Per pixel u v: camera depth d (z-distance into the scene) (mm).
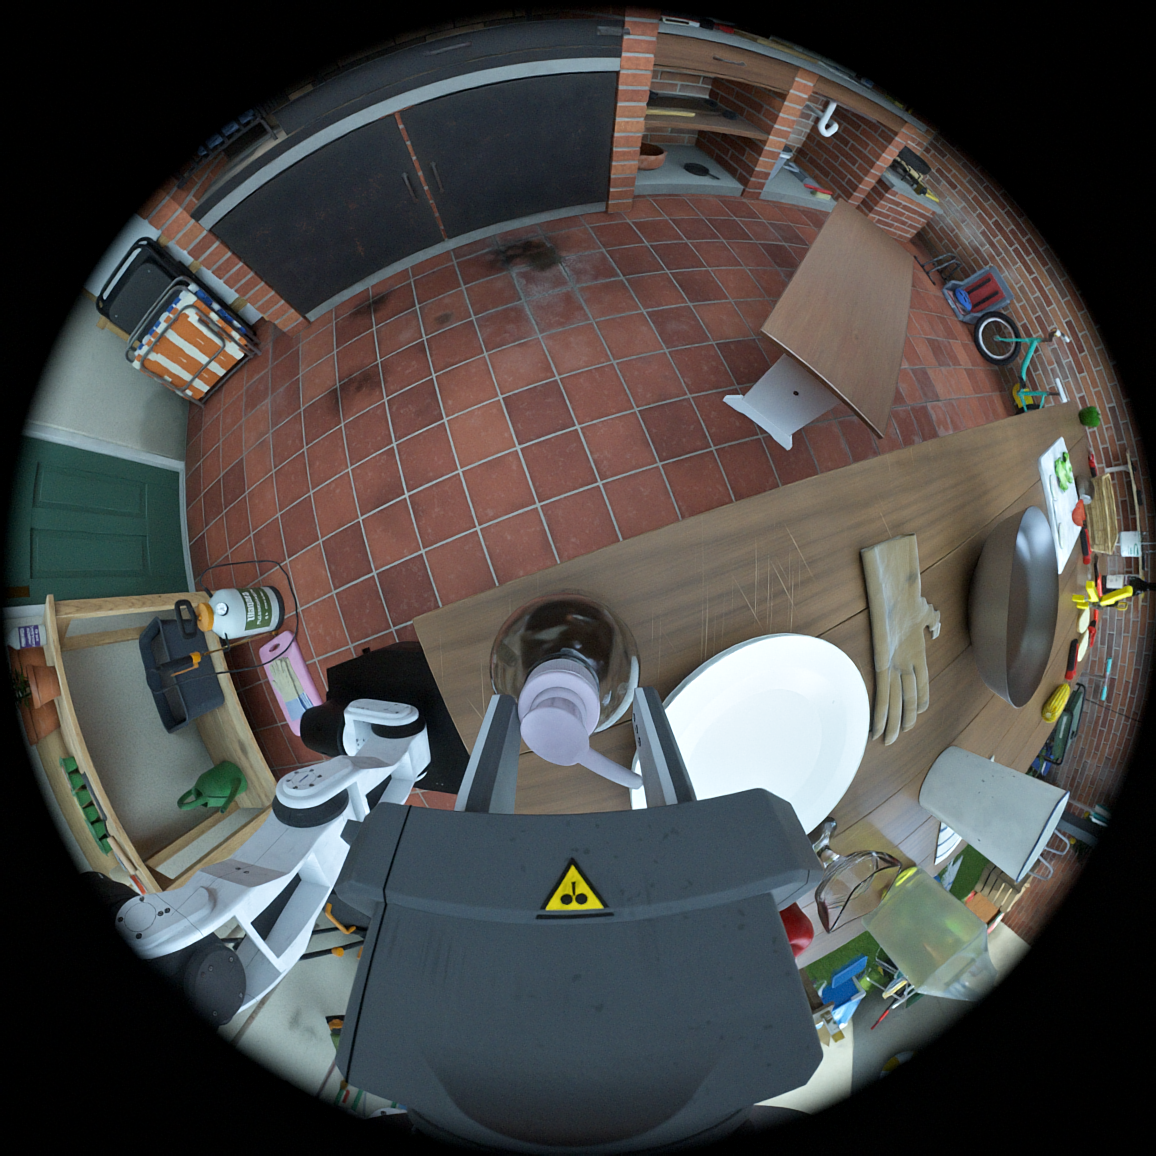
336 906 735
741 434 999
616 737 263
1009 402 992
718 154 813
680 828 56
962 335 978
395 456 993
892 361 547
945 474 258
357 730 690
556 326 982
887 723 259
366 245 742
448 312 976
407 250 861
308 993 475
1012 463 258
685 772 83
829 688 237
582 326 983
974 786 187
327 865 313
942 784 236
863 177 597
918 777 270
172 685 483
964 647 265
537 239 966
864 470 258
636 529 1006
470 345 982
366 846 50
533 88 313
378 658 842
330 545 999
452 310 976
